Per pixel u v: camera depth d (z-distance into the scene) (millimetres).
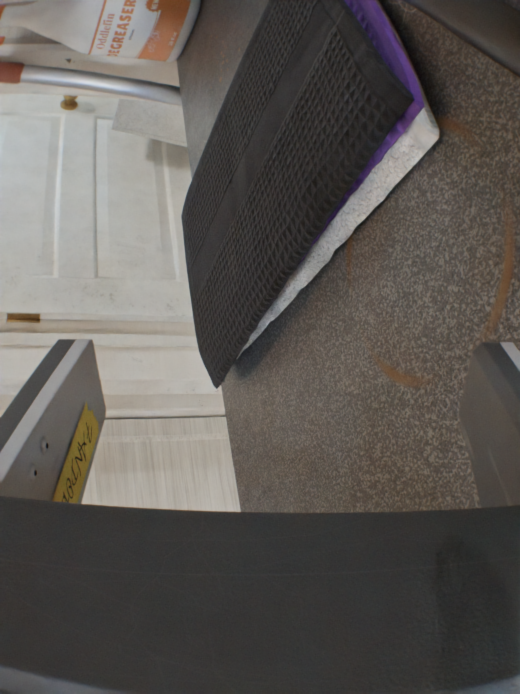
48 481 96
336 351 292
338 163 244
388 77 208
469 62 196
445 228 216
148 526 57
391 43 222
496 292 192
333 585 51
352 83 227
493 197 191
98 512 59
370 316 265
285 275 300
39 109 1813
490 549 53
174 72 690
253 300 330
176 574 52
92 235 1649
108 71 668
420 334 231
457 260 210
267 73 309
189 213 442
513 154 180
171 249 1728
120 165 1810
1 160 1668
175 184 1844
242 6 421
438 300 221
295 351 334
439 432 219
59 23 515
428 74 220
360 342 272
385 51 226
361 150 231
